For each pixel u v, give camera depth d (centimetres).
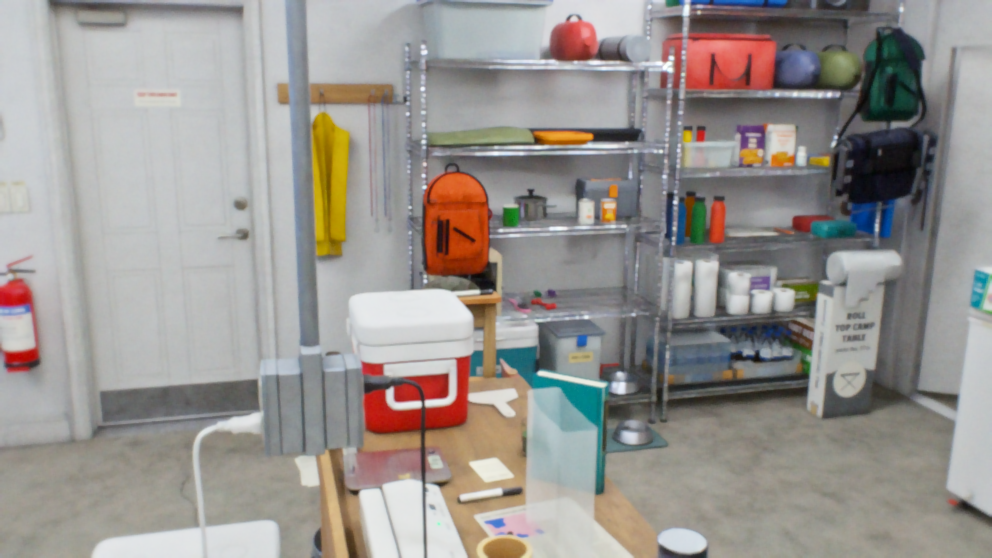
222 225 425.9
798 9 431.7
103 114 400.6
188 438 422.1
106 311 420.3
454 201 378.0
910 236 478.7
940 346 476.5
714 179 478.5
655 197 471.5
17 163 385.3
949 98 452.9
